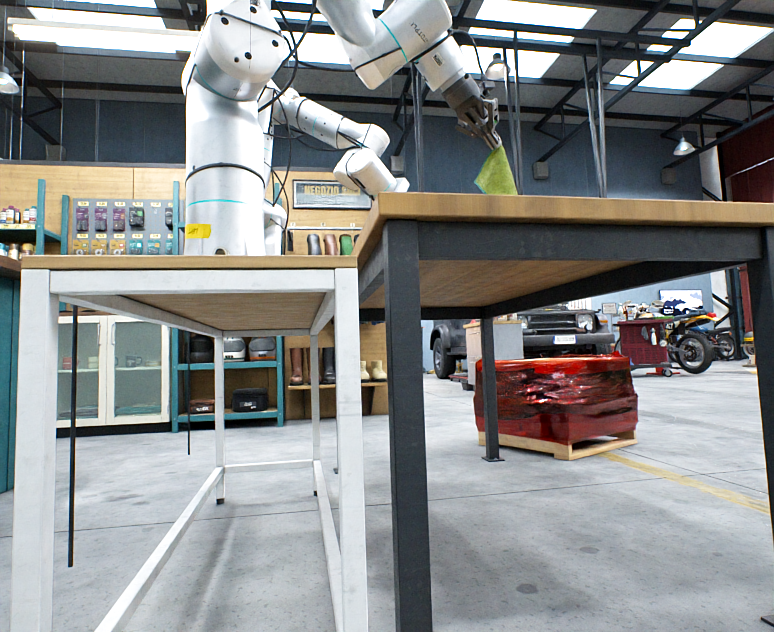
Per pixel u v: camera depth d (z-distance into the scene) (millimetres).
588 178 13691
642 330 7883
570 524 1452
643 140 14122
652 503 1614
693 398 4617
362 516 593
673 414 3624
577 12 9222
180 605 1049
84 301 648
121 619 756
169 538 1082
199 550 1350
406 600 735
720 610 955
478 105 1084
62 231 3913
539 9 9110
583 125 11135
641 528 1397
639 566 1157
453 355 9201
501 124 13369
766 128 13125
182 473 2283
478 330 5913
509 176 1120
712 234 899
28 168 3952
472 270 1319
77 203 3979
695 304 13830
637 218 845
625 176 13908
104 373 3529
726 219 877
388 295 780
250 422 4037
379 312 2318
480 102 1076
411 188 12752
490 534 1398
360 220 4396
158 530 1520
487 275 1416
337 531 1466
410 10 923
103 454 2817
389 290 774
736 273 14471
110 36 3098
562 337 6609
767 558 1175
